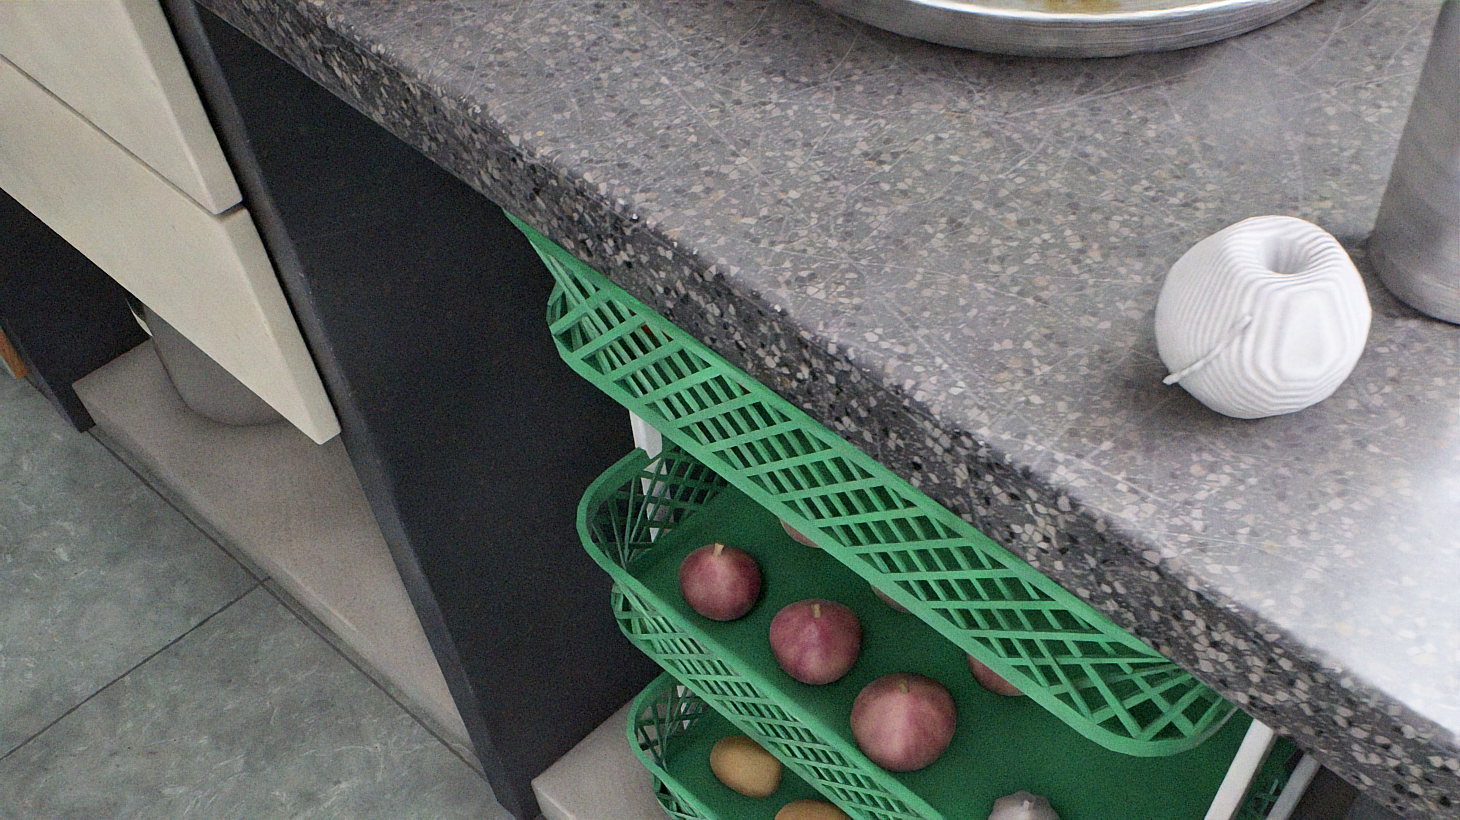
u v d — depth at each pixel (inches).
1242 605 13.26
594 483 34.82
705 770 46.34
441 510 35.31
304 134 26.11
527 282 32.69
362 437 32.11
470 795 49.11
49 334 53.54
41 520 54.91
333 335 29.45
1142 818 34.71
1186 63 17.48
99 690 51.00
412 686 49.24
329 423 31.96
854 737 34.35
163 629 52.42
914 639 37.31
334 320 29.23
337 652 52.05
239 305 29.32
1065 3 17.95
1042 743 35.75
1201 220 15.99
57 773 49.24
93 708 50.61
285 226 27.01
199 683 51.24
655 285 16.55
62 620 52.53
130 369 55.82
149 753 49.72
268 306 28.83
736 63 17.30
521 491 37.20
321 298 28.65
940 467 15.03
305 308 29.00
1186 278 13.62
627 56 17.32
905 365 14.74
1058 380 14.67
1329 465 14.15
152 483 55.97
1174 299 13.68
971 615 25.74
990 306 15.21
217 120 25.56
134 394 55.15
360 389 30.90
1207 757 35.64
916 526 23.34
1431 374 14.83
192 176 26.13
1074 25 16.68
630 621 37.43
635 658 47.05
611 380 27.71
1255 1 16.65
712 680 36.53
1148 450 14.20
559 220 17.07
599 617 43.83
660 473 36.49
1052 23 16.64
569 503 39.09
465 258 30.85
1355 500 13.92
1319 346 13.26
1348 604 13.26
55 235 51.40
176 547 54.37
